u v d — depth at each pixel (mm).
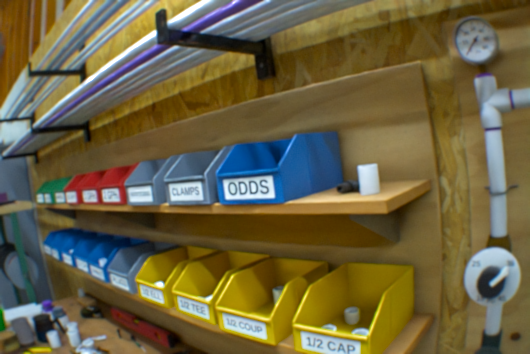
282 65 805
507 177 497
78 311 1553
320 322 632
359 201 483
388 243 666
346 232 728
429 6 561
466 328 577
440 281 601
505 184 455
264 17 652
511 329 495
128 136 1304
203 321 760
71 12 1662
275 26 728
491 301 426
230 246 968
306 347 564
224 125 927
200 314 761
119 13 1285
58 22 1820
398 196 484
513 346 489
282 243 846
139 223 1167
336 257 750
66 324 1333
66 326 1331
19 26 2916
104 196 1007
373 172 514
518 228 488
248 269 770
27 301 2458
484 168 524
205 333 1108
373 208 469
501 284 394
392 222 625
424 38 581
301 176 605
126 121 1304
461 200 576
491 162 460
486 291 410
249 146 721
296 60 778
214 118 949
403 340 540
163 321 1283
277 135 818
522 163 475
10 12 3149
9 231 2422
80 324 1395
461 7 520
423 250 618
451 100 567
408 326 584
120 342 1222
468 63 517
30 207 1781
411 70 593
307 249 799
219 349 1071
